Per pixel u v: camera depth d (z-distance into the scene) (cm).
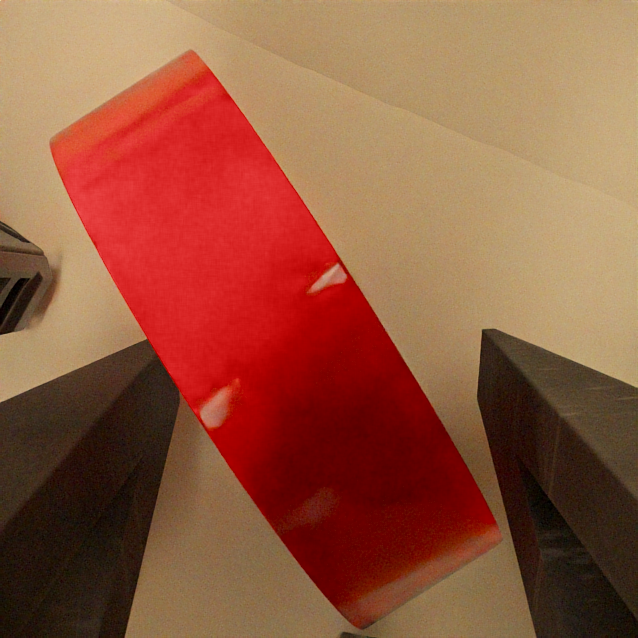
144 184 11.9
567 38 18.3
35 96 18.0
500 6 18.2
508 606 18.6
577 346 18.4
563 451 11.1
